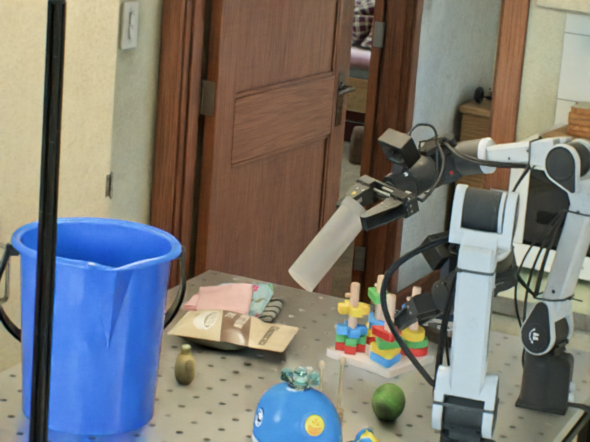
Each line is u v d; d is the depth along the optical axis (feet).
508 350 10.261
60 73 7.021
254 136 15.612
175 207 14.761
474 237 7.573
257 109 15.576
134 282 8.131
